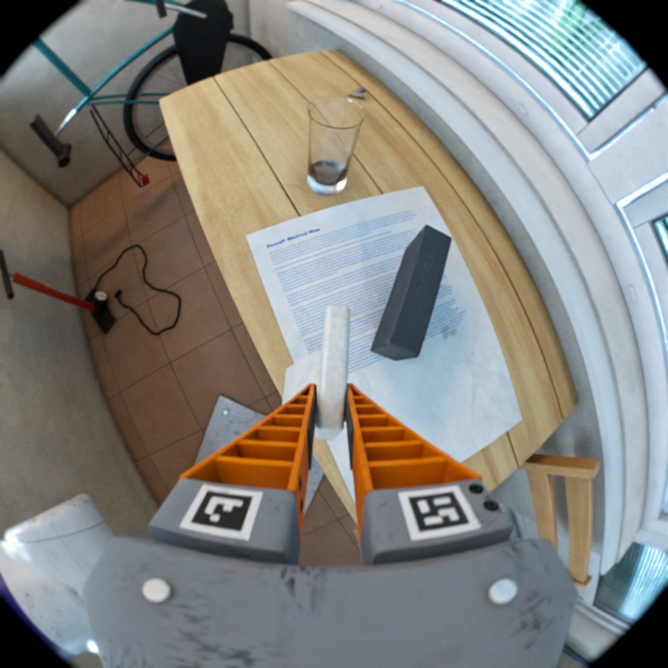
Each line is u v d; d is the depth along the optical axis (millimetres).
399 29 368
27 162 584
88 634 75
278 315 368
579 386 395
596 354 309
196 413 1041
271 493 70
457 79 347
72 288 1004
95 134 801
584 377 377
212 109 406
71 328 918
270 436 112
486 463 371
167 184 1148
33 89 285
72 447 655
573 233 320
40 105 394
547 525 414
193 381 1055
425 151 433
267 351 362
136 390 1022
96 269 1060
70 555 126
